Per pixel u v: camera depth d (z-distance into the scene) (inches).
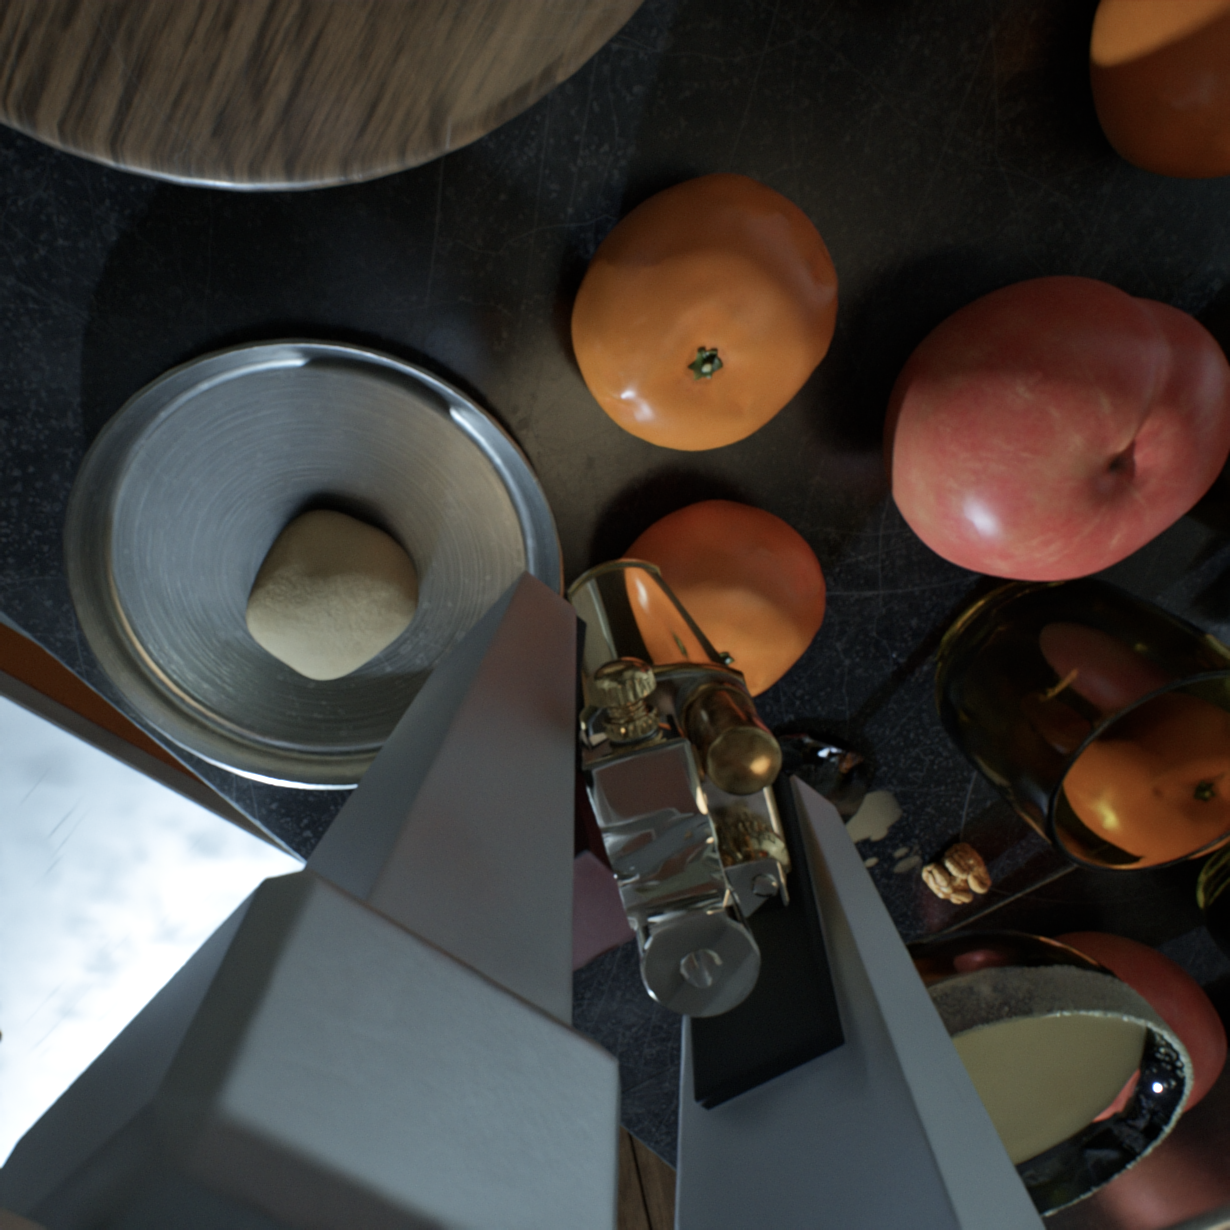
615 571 5.11
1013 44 9.01
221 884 18.41
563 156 9.13
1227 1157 16.00
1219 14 7.61
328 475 10.55
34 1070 20.83
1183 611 12.90
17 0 6.98
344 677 12.01
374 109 7.59
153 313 9.52
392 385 10.08
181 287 9.42
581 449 10.76
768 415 9.24
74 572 10.40
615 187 9.33
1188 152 8.38
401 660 11.96
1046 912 16.10
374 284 9.59
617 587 4.62
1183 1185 16.09
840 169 9.45
